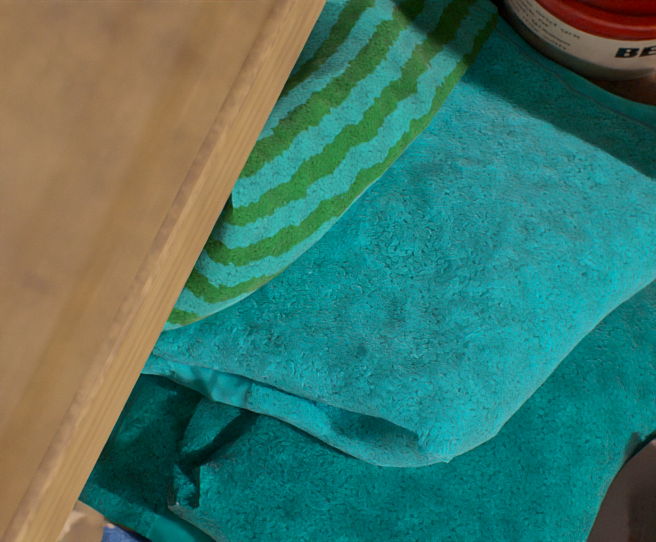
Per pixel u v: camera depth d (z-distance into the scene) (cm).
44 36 35.8
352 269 74.4
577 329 74.4
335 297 73.7
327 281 74.3
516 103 82.2
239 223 71.5
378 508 73.3
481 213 75.7
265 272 73.6
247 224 71.7
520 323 72.9
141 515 75.4
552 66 84.1
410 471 73.9
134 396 78.3
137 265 34.7
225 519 72.8
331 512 73.1
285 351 72.4
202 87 35.7
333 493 73.5
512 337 72.4
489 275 73.6
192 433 75.3
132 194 35.1
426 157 78.4
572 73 84.2
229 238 71.8
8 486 33.6
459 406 70.1
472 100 81.9
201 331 74.4
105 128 35.4
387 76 78.3
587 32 80.1
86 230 34.9
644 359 77.1
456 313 72.7
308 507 73.1
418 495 73.5
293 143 73.6
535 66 83.6
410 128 77.7
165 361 76.8
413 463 71.5
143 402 77.8
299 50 39.4
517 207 76.3
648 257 77.5
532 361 72.8
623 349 76.9
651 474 76.5
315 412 73.3
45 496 33.8
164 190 35.1
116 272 34.7
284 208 73.0
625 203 78.3
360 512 73.2
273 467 73.7
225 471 73.3
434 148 78.8
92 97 35.5
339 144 75.3
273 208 72.4
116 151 35.3
